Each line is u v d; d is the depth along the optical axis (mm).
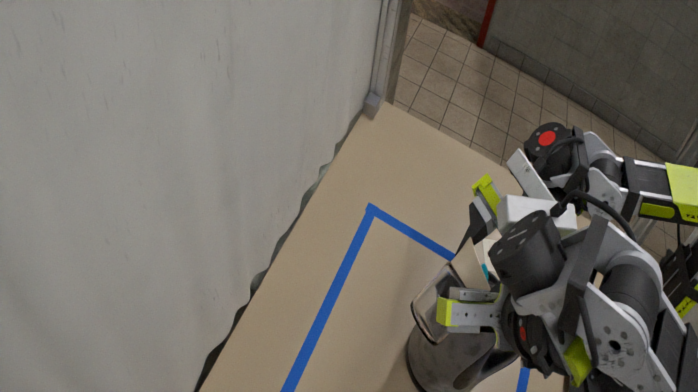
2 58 231
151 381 582
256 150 680
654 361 265
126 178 408
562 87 2822
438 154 1150
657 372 266
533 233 335
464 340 667
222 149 577
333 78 916
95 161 353
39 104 275
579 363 324
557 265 337
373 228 986
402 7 1694
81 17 288
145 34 374
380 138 1150
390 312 877
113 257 422
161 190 485
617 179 538
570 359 328
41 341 344
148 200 460
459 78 2720
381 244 966
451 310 429
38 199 302
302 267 904
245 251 757
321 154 1040
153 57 395
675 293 590
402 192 1058
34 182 293
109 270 422
